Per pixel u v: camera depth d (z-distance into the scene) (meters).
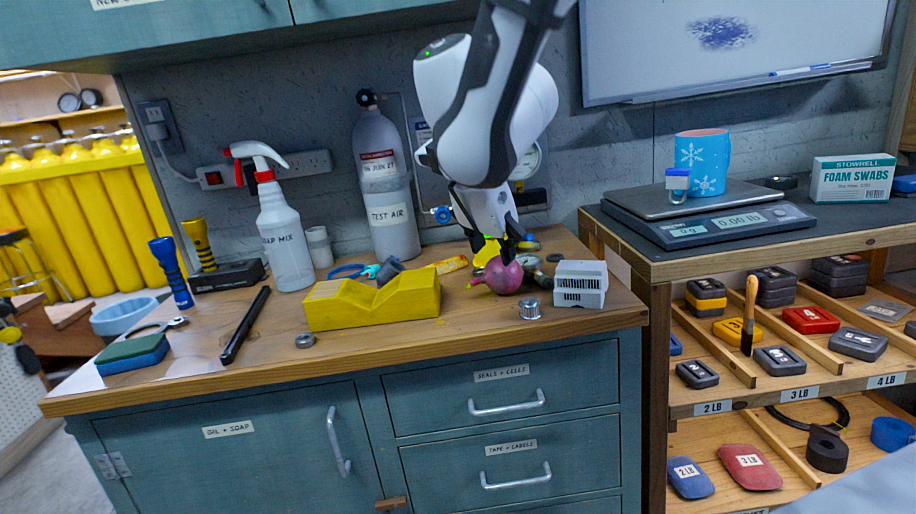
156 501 0.833
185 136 1.061
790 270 1.263
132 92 1.023
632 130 1.114
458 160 0.486
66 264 3.910
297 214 0.982
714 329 1.083
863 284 1.143
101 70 0.921
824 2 1.027
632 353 0.779
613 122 1.105
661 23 1.023
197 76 1.019
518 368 0.777
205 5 0.719
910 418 1.162
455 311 0.804
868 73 1.098
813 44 1.057
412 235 1.078
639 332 0.765
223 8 0.722
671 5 1.011
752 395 0.891
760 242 0.794
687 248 0.815
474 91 0.437
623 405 0.816
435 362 0.763
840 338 0.970
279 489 0.840
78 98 3.885
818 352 0.937
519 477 0.862
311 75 1.031
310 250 1.113
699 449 1.164
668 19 1.021
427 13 0.841
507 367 0.775
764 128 1.131
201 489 0.830
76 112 3.717
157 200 3.735
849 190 0.898
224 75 1.021
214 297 1.041
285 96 1.043
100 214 3.756
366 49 1.019
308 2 0.725
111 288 4.021
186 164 1.083
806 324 1.027
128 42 0.731
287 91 1.040
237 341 0.786
